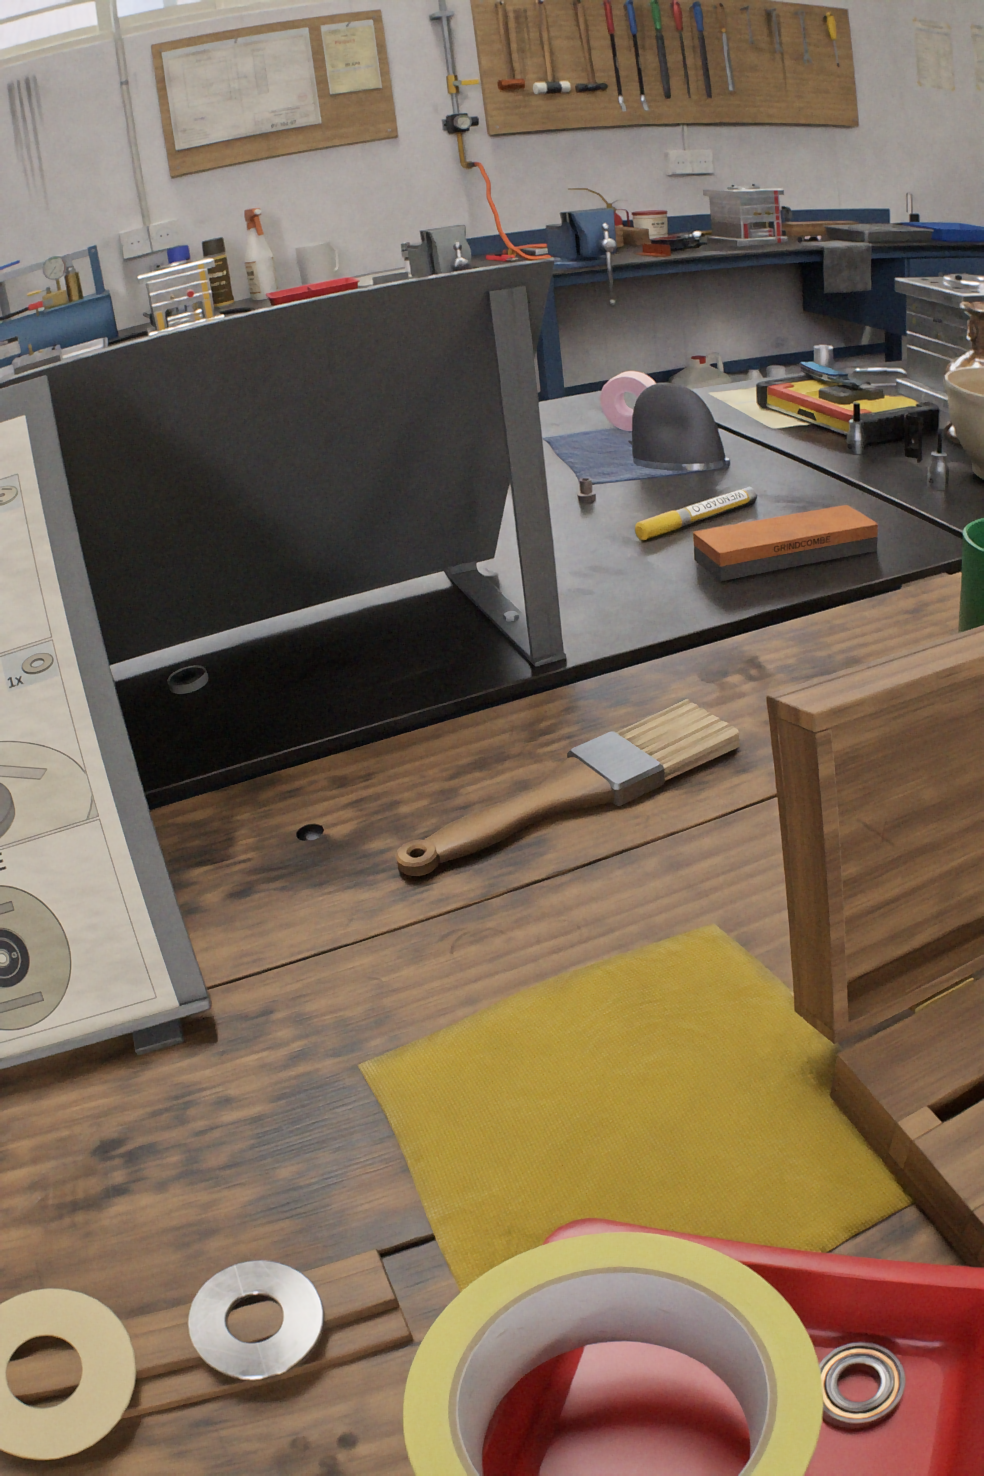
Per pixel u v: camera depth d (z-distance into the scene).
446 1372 0.226
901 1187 0.343
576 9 2.580
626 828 0.554
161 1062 0.442
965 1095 0.354
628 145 2.944
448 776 0.615
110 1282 0.341
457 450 0.718
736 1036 0.421
